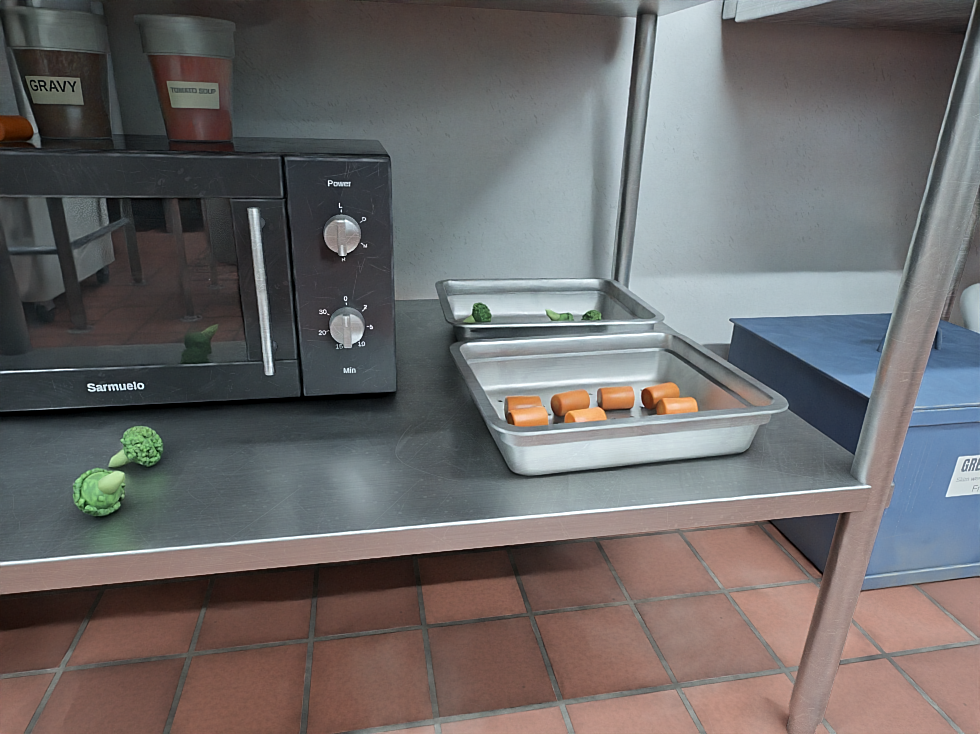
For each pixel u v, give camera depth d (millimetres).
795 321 1293
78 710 796
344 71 1135
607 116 1249
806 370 1087
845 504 651
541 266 1334
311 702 816
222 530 551
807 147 1350
